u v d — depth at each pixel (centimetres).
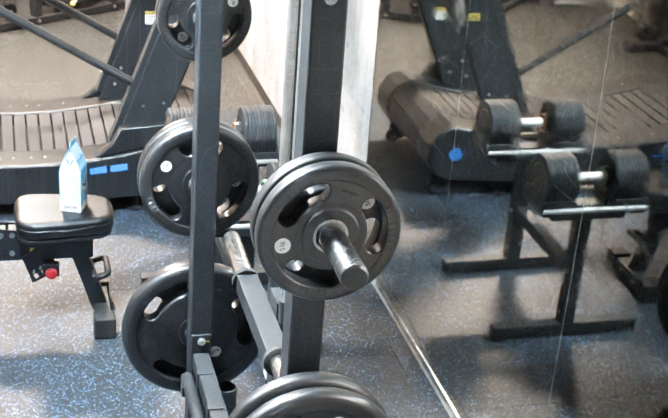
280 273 218.5
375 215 221.7
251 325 304.2
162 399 425.5
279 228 215.1
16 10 813.0
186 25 339.1
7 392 426.5
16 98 695.3
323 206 214.7
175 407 421.2
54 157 549.9
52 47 781.9
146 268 513.5
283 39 647.7
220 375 386.3
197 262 358.2
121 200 574.1
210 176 347.8
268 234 215.0
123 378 436.9
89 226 447.9
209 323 367.1
